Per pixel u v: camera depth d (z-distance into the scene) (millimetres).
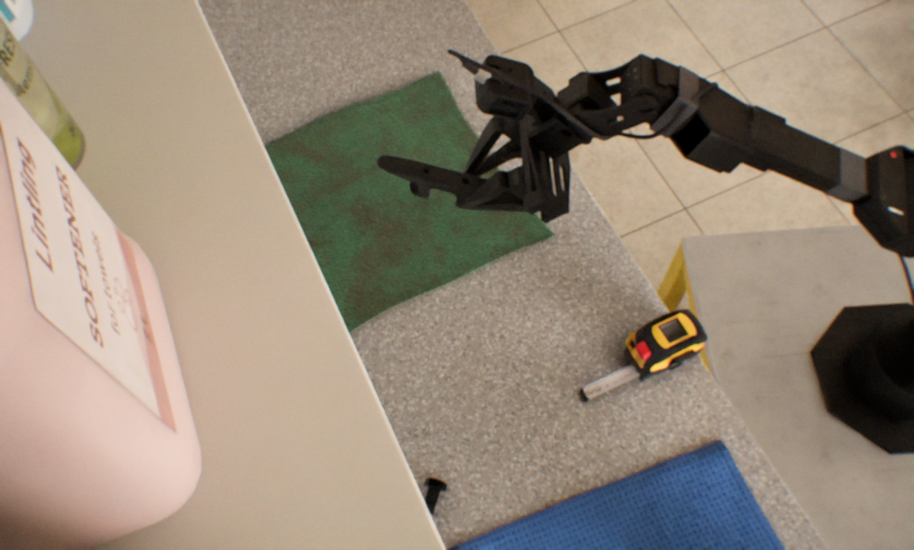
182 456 373
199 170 483
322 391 419
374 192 1082
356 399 417
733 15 2400
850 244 1231
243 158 486
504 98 703
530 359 975
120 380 312
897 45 2330
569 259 1034
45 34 533
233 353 430
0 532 327
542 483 910
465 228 1054
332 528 389
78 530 358
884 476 1079
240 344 432
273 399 418
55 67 520
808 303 1190
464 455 926
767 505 894
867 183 778
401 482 398
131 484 341
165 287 449
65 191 331
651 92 708
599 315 999
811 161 762
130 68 519
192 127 497
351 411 414
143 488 351
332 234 1055
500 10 2437
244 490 398
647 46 2359
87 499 332
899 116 2223
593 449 925
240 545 387
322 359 427
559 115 749
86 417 287
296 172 1100
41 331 254
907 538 1045
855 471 1082
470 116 1139
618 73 754
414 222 1060
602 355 975
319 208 1073
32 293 255
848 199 783
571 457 922
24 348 245
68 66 520
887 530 1049
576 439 931
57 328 266
